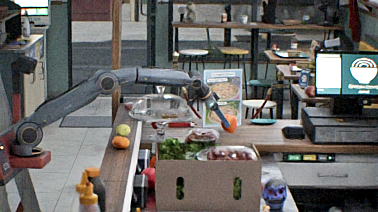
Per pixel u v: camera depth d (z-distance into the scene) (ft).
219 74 15.104
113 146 12.610
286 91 35.506
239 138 14.736
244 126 15.658
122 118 14.517
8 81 27.341
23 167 13.454
